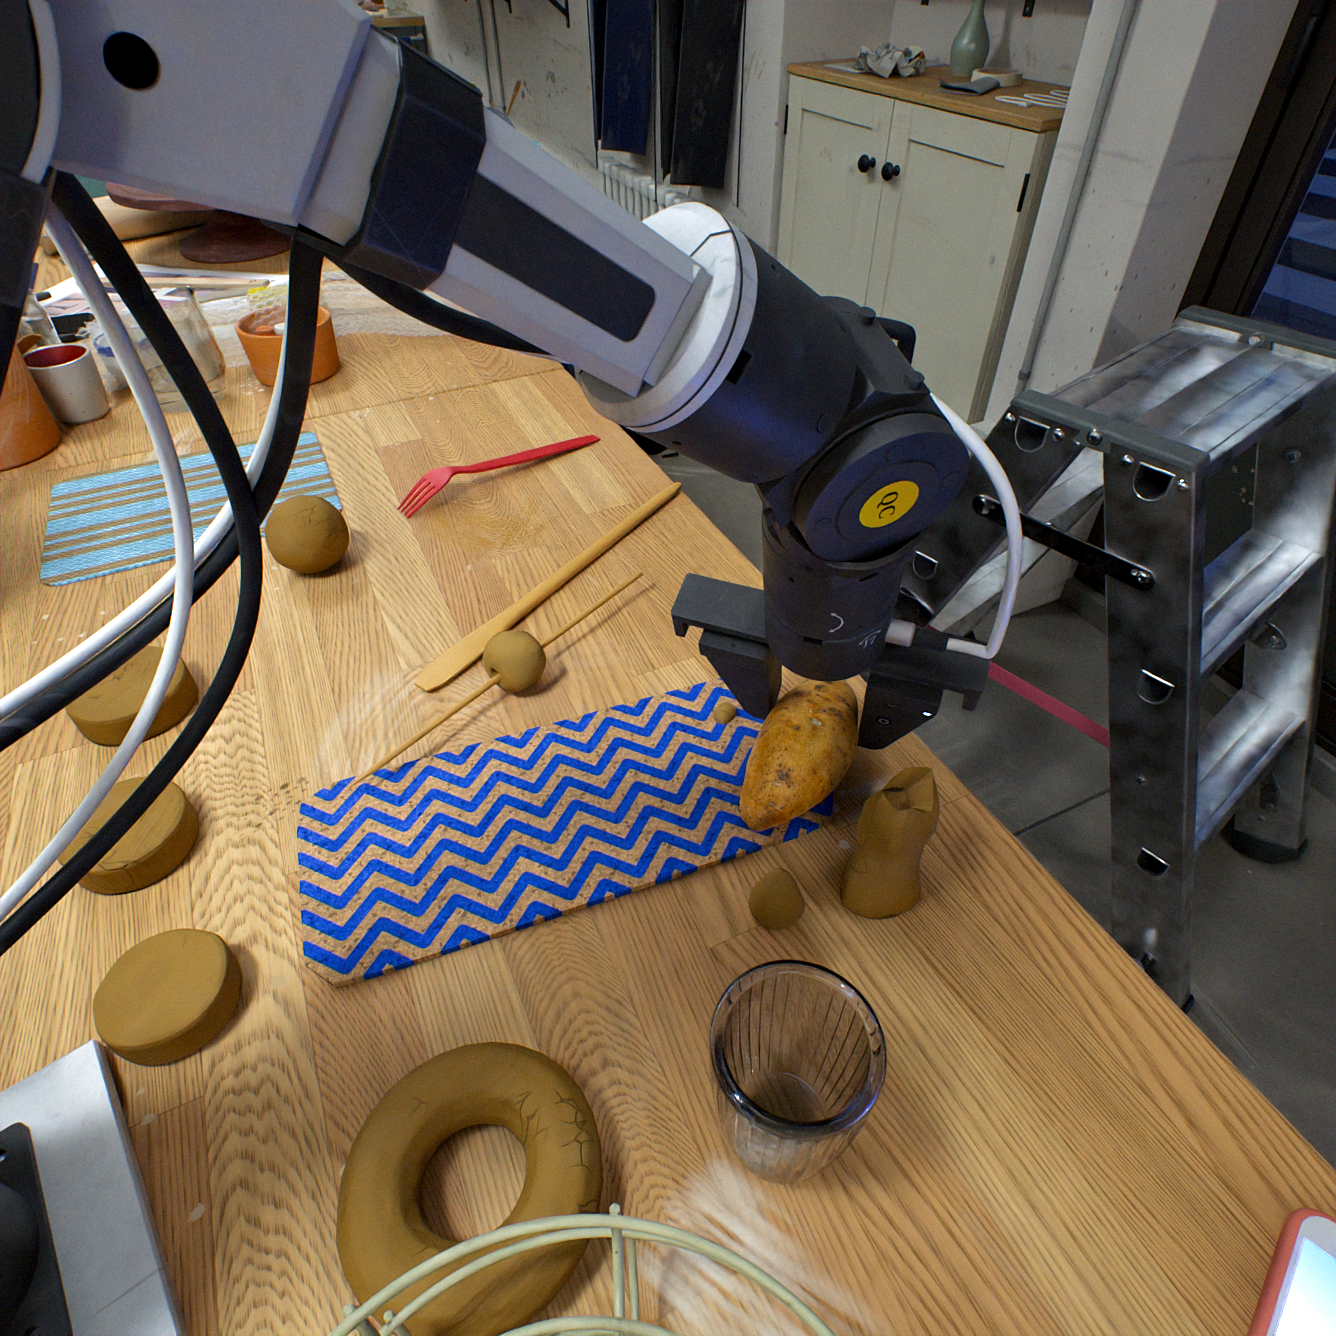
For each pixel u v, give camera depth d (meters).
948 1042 0.364
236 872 0.433
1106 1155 0.331
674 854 0.432
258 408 0.838
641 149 2.594
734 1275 0.303
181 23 0.120
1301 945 1.253
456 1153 0.334
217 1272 0.305
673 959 0.394
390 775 0.474
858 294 1.959
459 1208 0.320
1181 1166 0.328
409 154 0.147
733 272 0.198
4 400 0.721
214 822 0.457
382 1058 0.362
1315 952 1.245
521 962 0.394
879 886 0.394
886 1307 0.296
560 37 3.018
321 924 0.405
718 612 0.406
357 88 0.140
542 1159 0.308
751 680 0.441
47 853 0.273
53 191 0.179
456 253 0.163
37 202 0.109
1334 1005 1.185
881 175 1.731
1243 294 1.363
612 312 0.188
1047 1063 0.357
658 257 0.187
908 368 0.254
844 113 1.819
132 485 0.723
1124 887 1.092
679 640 0.566
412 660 0.554
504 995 0.382
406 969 0.392
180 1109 0.347
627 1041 0.366
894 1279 0.302
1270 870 1.351
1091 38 1.280
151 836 0.423
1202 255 1.392
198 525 0.674
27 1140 0.327
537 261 0.173
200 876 0.431
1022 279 1.528
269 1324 0.294
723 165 2.240
